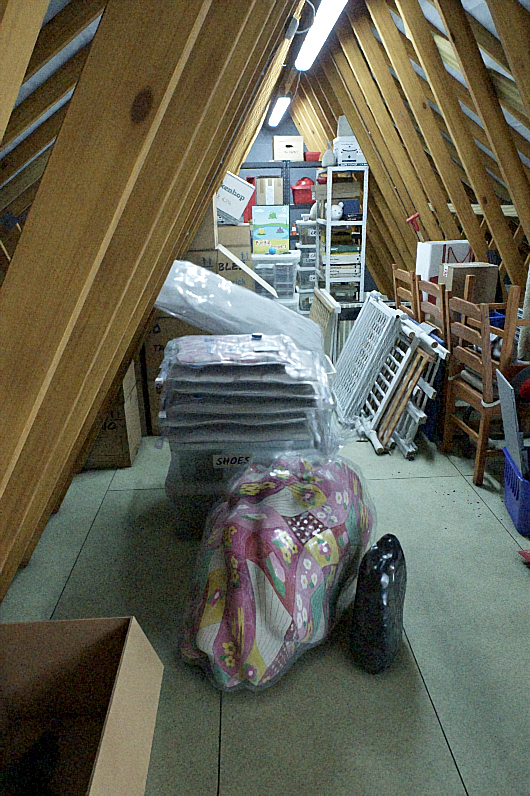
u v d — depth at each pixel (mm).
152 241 1402
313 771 1390
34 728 1513
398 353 3353
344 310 4120
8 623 1424
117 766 1123
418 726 1502
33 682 1495
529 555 2119
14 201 3564
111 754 1118
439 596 1985
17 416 703
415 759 1415
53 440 1146
